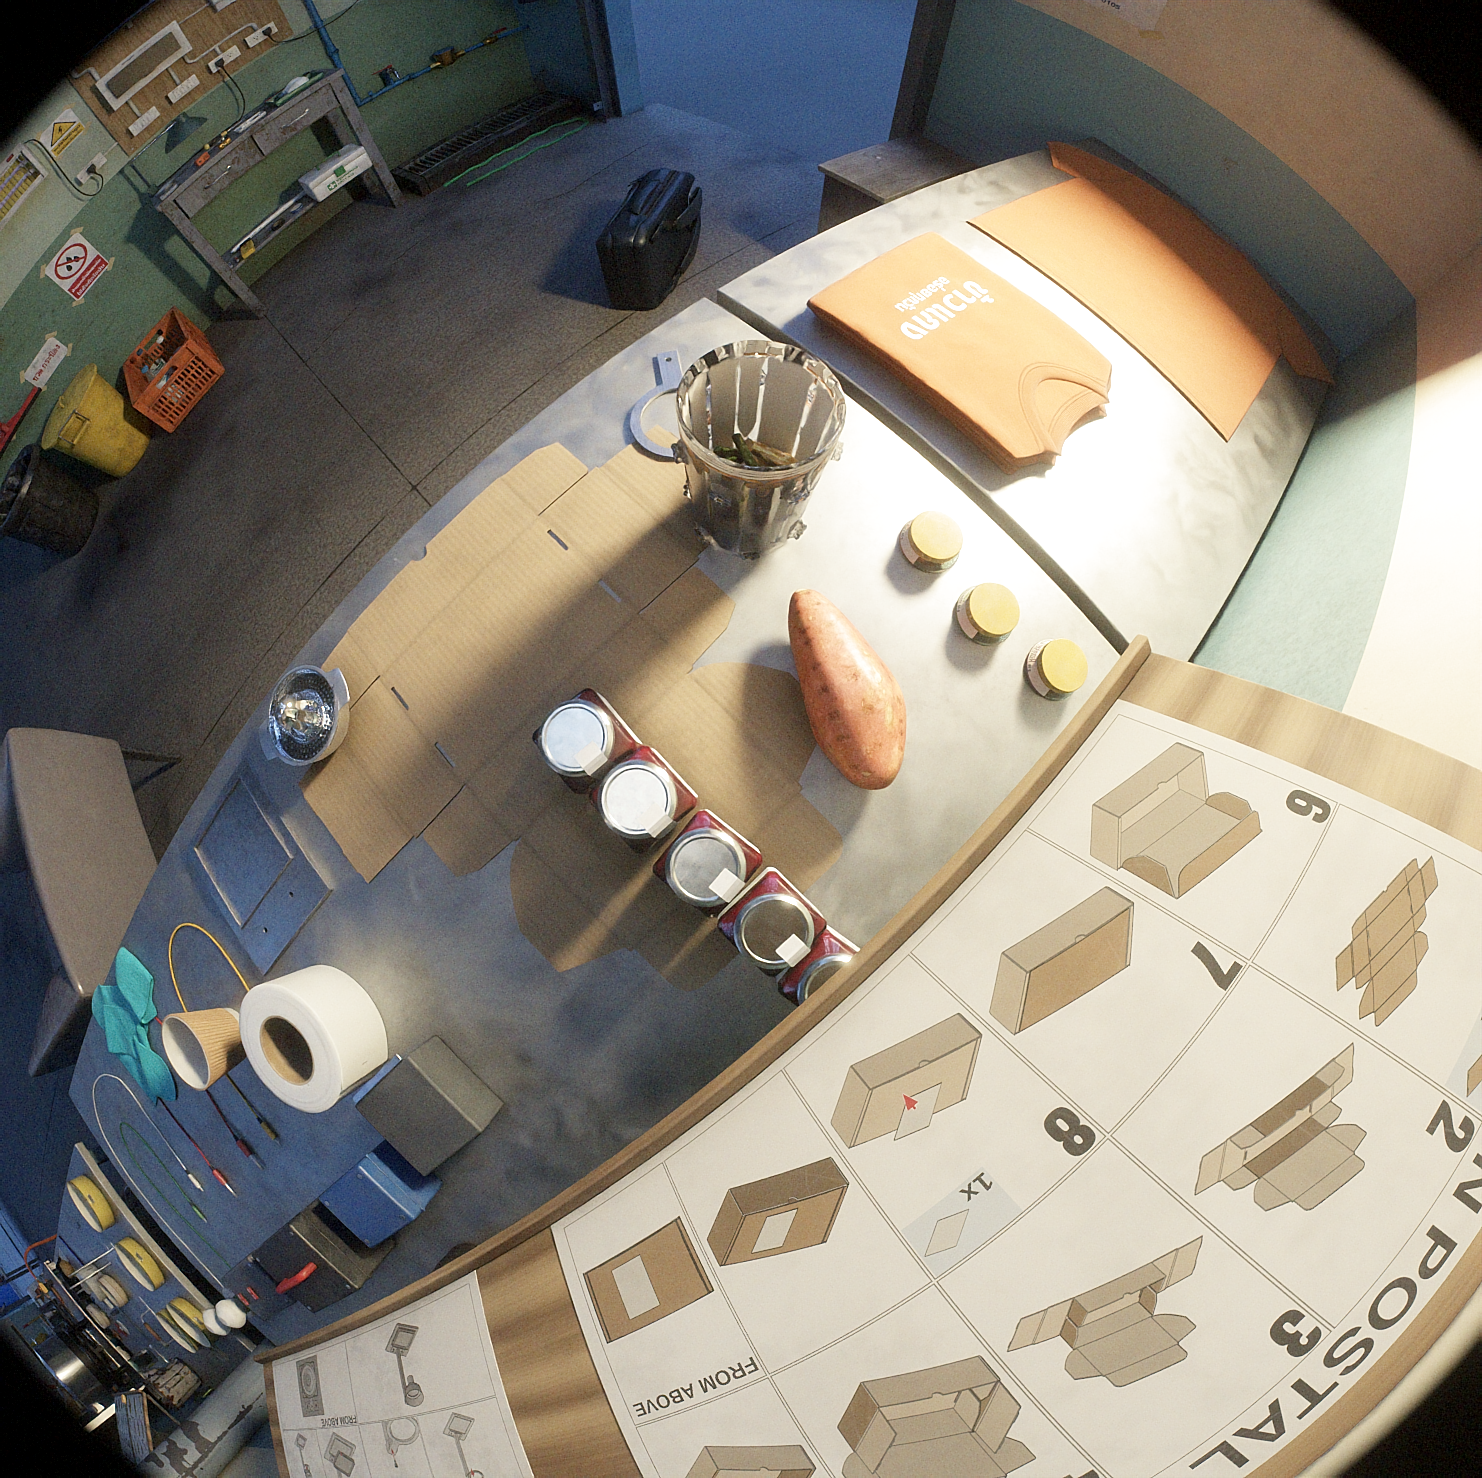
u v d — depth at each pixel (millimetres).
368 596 645
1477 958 88
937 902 283
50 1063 673
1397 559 335
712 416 523
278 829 610
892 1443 105
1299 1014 140
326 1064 492
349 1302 547
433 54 1109
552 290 1562
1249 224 670
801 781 627
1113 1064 180
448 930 611
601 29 1151
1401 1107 86
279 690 588
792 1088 261
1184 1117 147
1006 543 651
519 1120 591
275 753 577
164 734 1433
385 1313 252
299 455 1515
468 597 641
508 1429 156
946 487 657
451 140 1577
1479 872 103
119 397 1280
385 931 610
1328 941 146
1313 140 320
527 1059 599
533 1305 226
